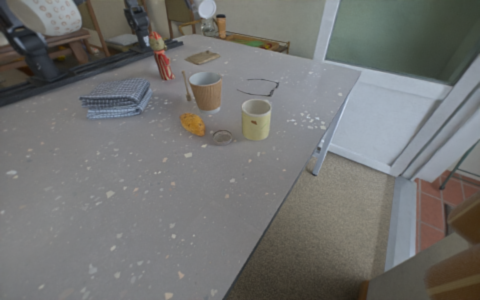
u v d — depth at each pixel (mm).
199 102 621
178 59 1014
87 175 468
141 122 621
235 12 1673
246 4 1585
